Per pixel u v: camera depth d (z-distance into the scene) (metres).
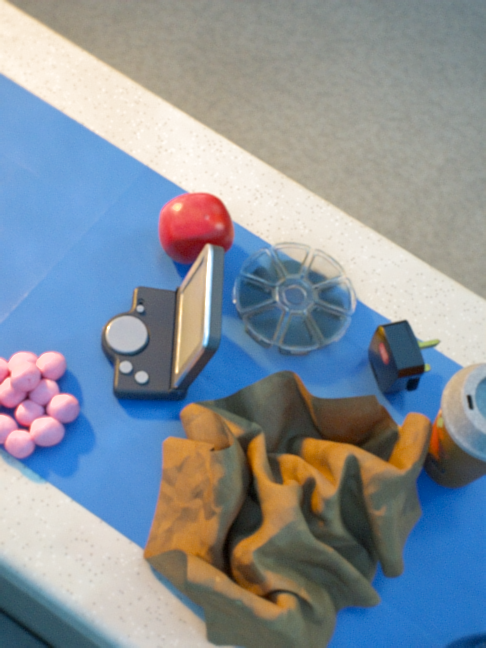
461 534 0.809
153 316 0.841
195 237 0.840
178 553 0.728
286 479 0.764
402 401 0.856
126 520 0.777
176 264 0.886
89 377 0.827
